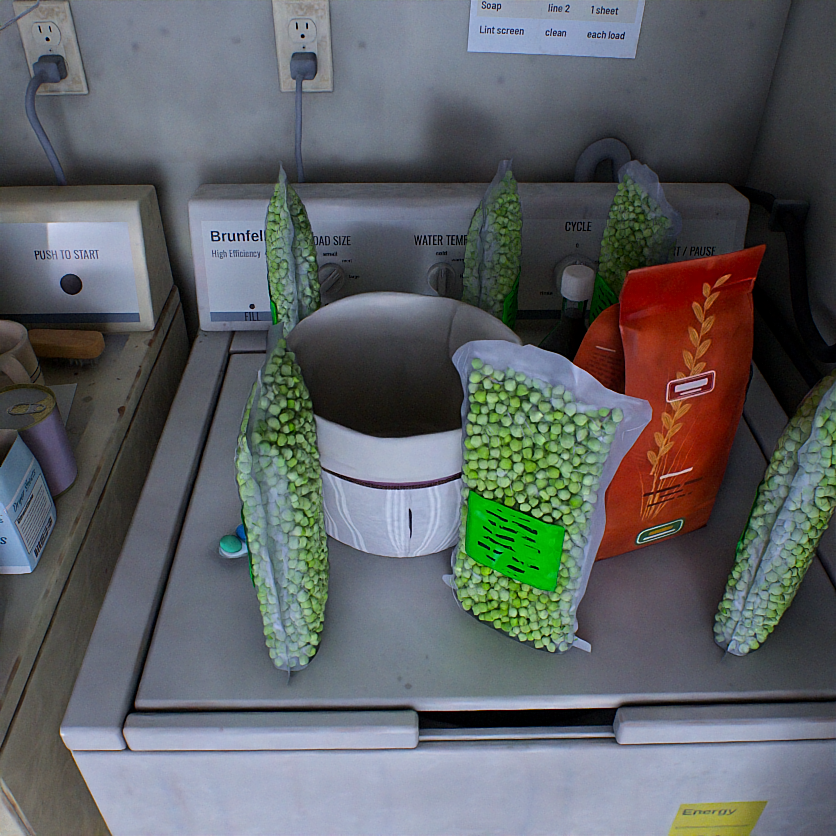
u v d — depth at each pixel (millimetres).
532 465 549
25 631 670
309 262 785
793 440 540
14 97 1064
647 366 619
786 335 980
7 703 625
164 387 1062
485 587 644
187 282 1238
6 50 1028
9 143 1101
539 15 1015
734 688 629
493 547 609
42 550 737
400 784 651
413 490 662
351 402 850
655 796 672
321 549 625
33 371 859
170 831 695
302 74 992
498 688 630
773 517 569
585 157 1084
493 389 560
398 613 686
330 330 786
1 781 614
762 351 1109
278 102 1076
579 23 1021
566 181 1151
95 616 812
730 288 633
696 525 756
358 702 621
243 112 1083
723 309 635
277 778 642
